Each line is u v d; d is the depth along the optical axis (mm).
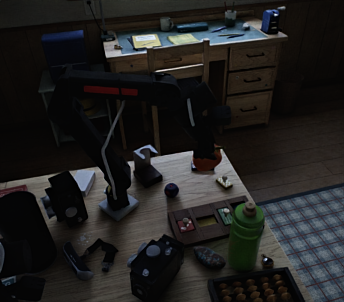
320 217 1887
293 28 2807
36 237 763
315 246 1730
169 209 981
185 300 752
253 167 2276
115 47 2125
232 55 2208
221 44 2134
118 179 889
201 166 934
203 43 1971
